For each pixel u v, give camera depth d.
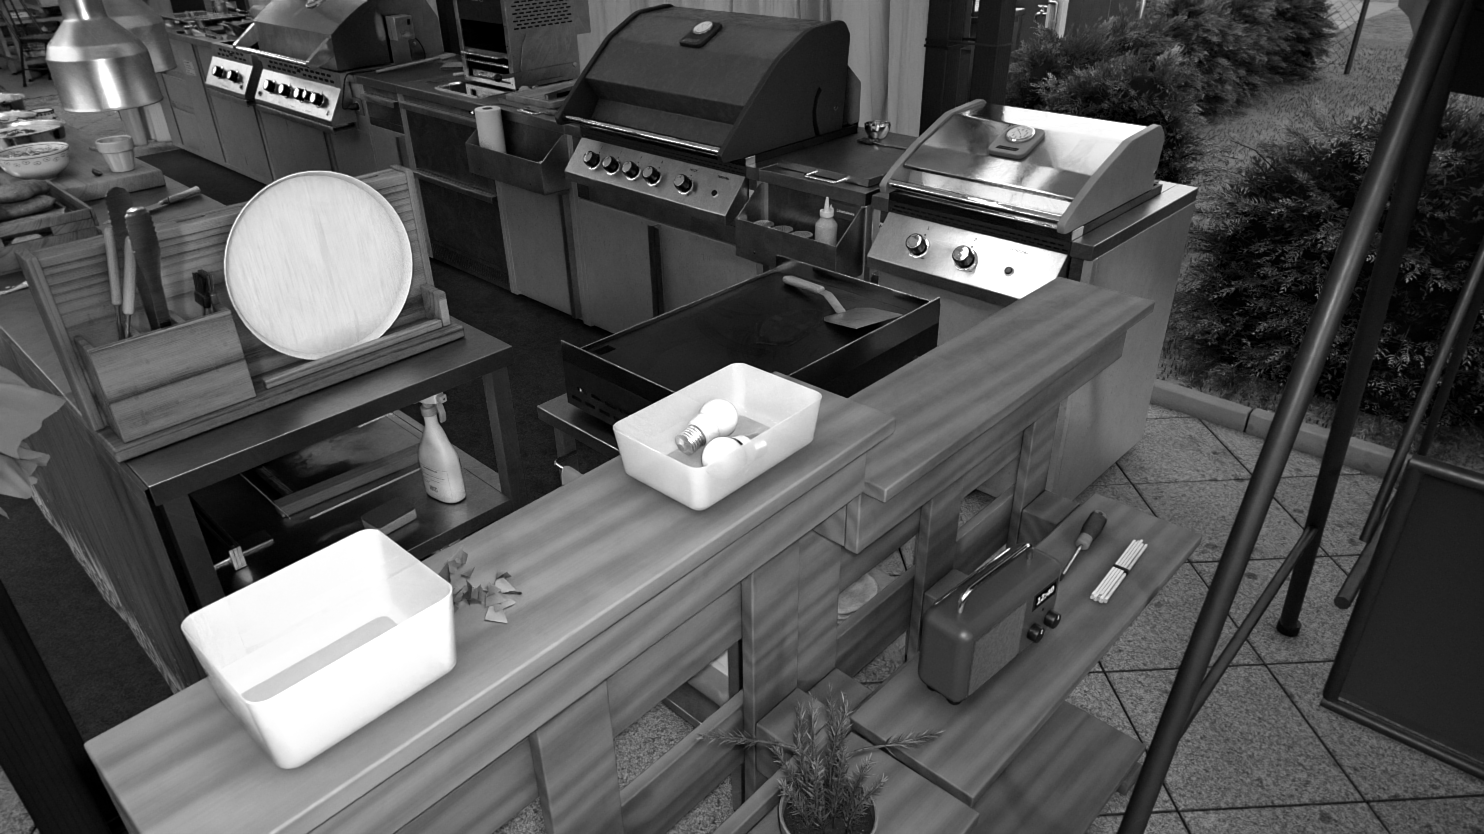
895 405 1.373
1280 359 3.389
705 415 1.034
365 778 0.683
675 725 2.214
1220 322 3.590
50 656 2.452
